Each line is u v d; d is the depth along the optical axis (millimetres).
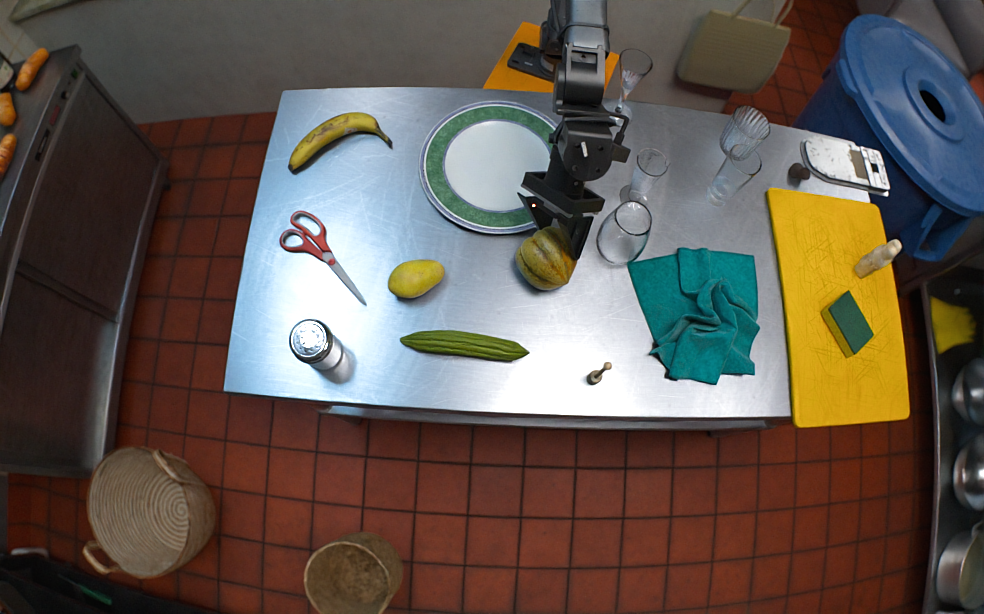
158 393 1765
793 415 826
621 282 900
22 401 1175
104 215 1521
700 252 890
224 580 1594
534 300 894
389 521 1652
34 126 1101
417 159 966
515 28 1589
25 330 1194
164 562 1479
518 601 1576
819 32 2206
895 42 1143
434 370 866
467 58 1749
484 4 1494
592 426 1309
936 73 1120
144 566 1400
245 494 1674
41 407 1260
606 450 1700
